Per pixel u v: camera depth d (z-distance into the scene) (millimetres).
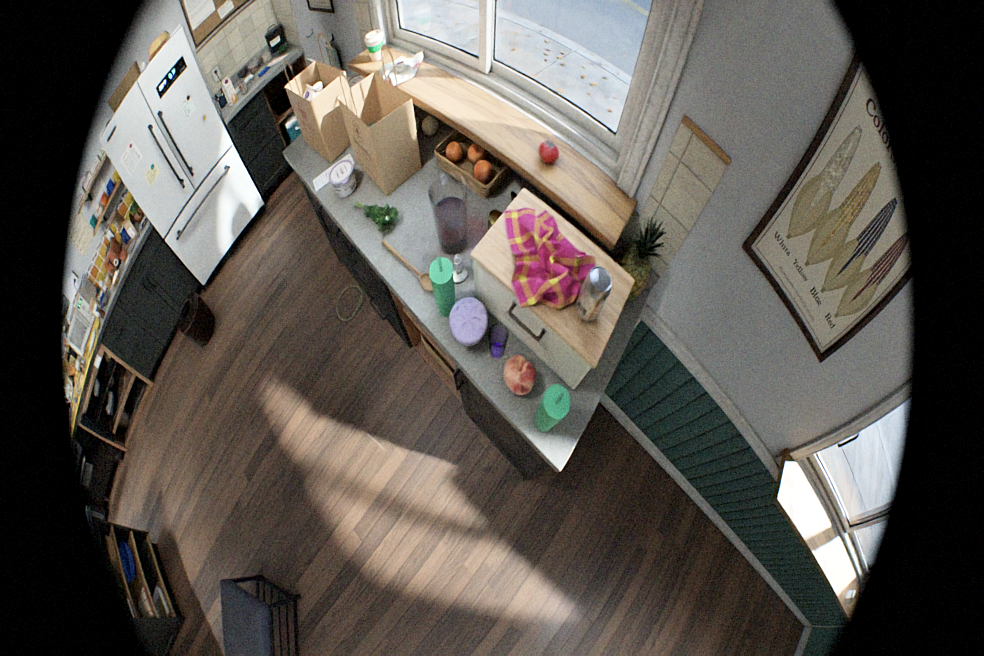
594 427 1776
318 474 1626
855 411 420
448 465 1691
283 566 1390
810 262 467
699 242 777
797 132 357
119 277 1049
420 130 1307
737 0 310
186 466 1498
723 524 1439
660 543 1511
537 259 819
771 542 1082
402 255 1061
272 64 1762
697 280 856
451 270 838
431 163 1225
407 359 1902
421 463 1690
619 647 1290
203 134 1381
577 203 860
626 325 986
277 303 2020
